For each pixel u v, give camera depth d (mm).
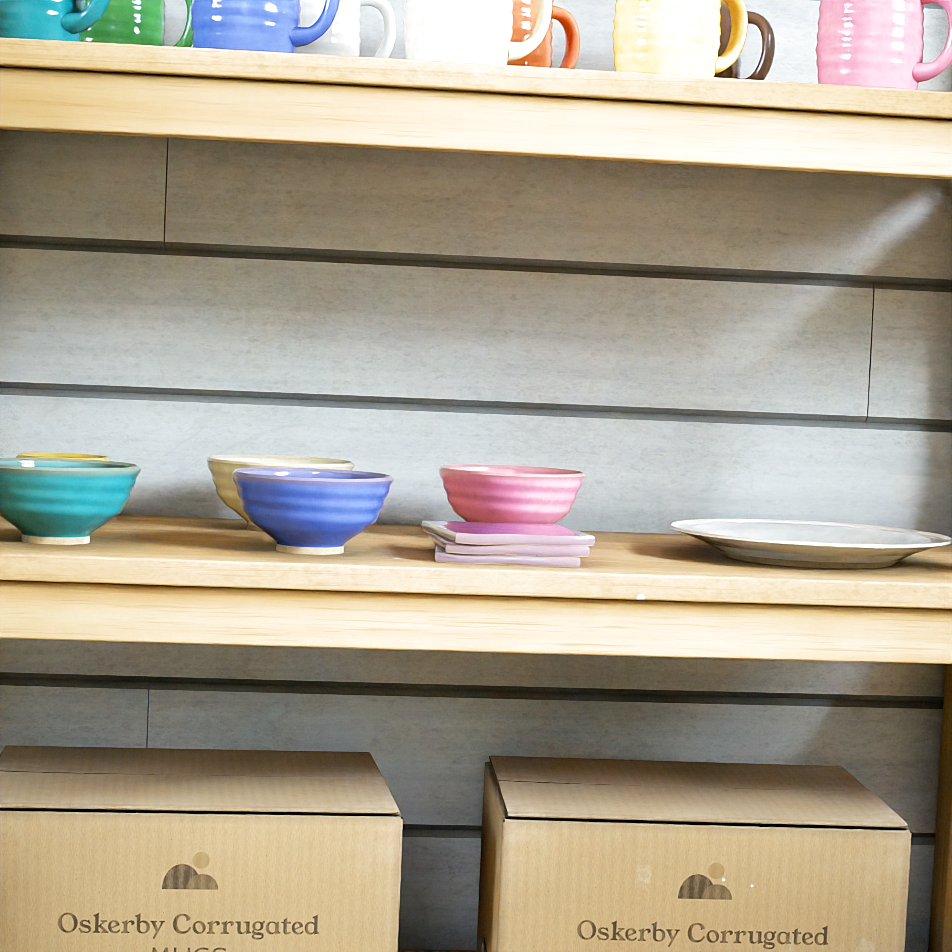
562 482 1665
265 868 1546
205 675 1814
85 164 1777
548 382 1829
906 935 1894
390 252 1809
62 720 1804
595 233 1826
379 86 1461
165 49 1435
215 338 1797
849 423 1864
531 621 1494
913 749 1884
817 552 1566
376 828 1556
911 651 1524
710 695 1866
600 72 1467
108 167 1779
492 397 1825
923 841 1893
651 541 1755
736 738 1866
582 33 1814
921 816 1889
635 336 1835
